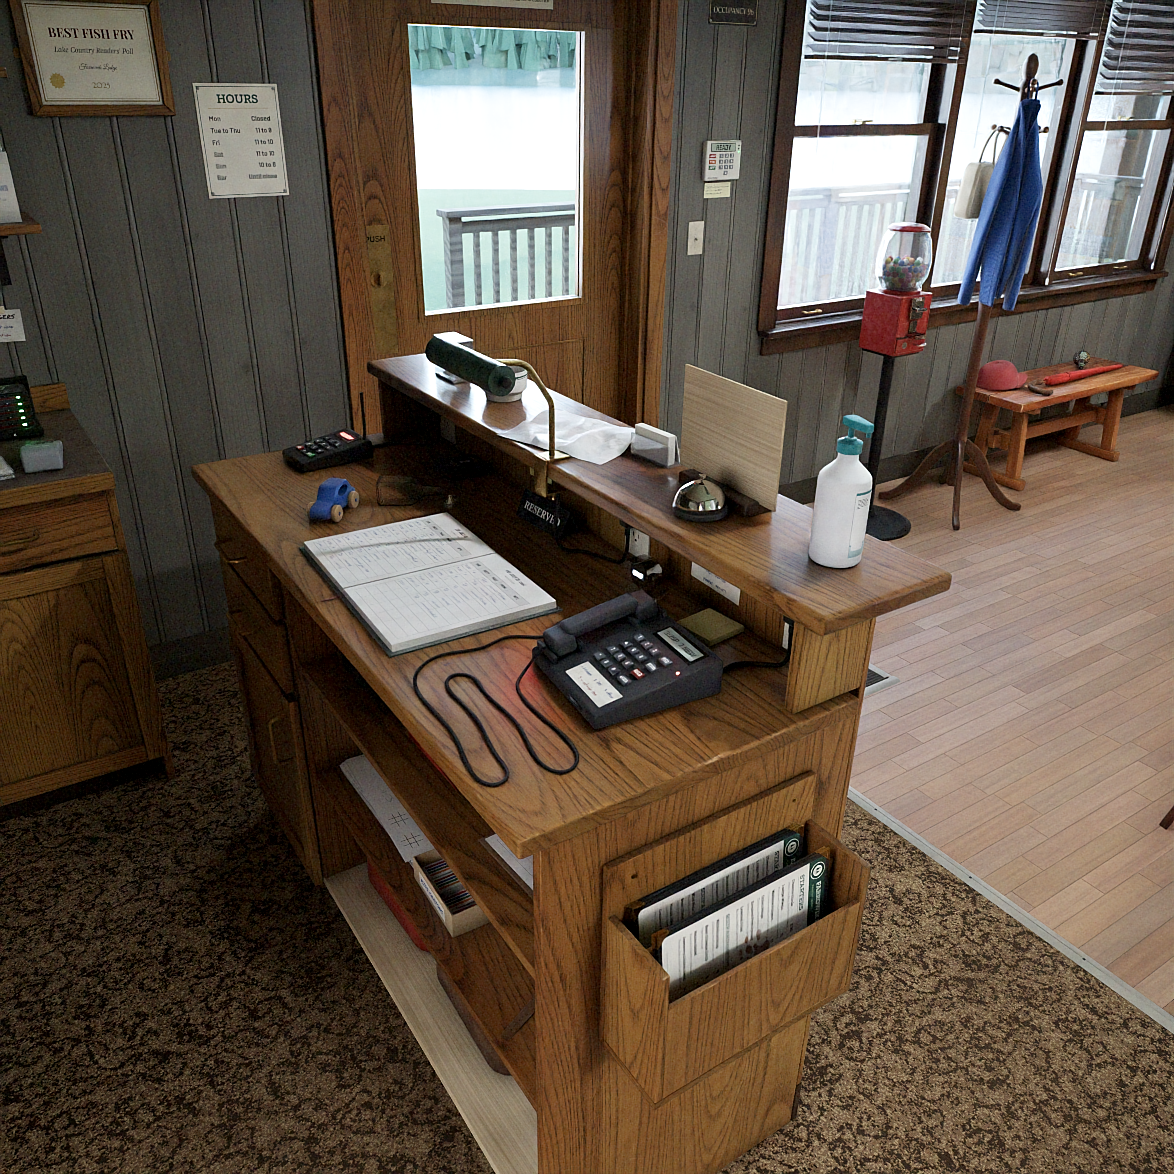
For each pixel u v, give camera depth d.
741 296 3.886
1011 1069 1.958
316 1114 1.853
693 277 3.723
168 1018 2.036
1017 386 4.659
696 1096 1.618
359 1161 1.774
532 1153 1.678
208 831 2.539
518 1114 1.740
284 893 2.351
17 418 2.465
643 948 1.236
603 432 1.820
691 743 1.297
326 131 2.801
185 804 2.632
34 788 2.499
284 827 2.380
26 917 2.274
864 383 4.475
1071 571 3.968
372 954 2.052
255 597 2.066
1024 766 2.830
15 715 2.412
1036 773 2.802
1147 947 2.241
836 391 4.394
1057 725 3.013
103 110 2.491
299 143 2.789
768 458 1.489
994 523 4.391
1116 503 4.621
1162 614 3.657
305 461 2.151
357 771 2.089
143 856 2.455
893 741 2.928
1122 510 4.546
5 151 2.257
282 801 2.365
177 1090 1.893
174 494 2.973
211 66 2.600
